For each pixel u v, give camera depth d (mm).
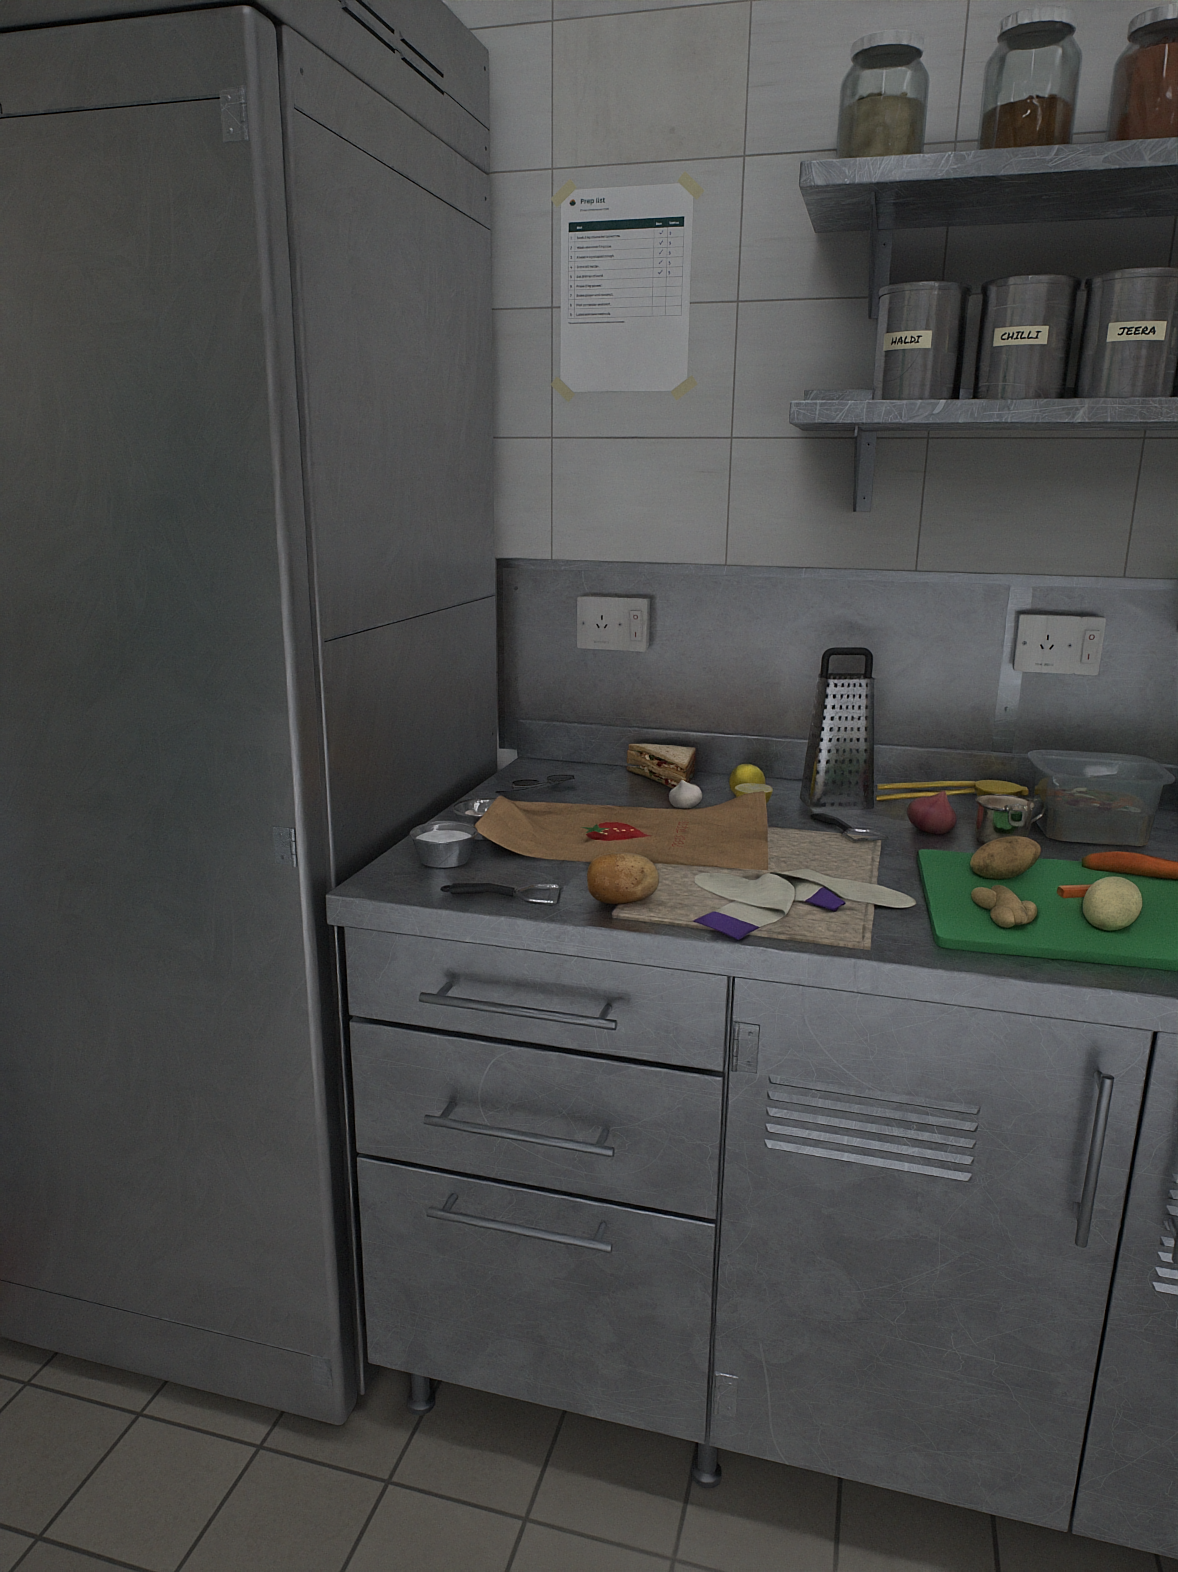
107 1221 1531
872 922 1215
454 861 1378
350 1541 1396
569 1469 1501
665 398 1722
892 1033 1171
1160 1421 1205
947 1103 1174
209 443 1173
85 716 1312
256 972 1344
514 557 1858
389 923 1274
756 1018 1210
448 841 1359
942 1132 1185
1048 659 1636
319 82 1167
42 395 1213
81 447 1217
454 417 1592
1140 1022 1067
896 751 1752
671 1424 1393
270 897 1309
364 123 1267
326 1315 1464
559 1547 1391
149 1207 1501
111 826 1346
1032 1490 1273
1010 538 1639
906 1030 1166
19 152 1144
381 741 1448
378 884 1323
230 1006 1369
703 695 1831
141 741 1300
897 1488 1324
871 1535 1411
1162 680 1633
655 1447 1536
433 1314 1453
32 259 1173
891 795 1693
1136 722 1658
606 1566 1367
